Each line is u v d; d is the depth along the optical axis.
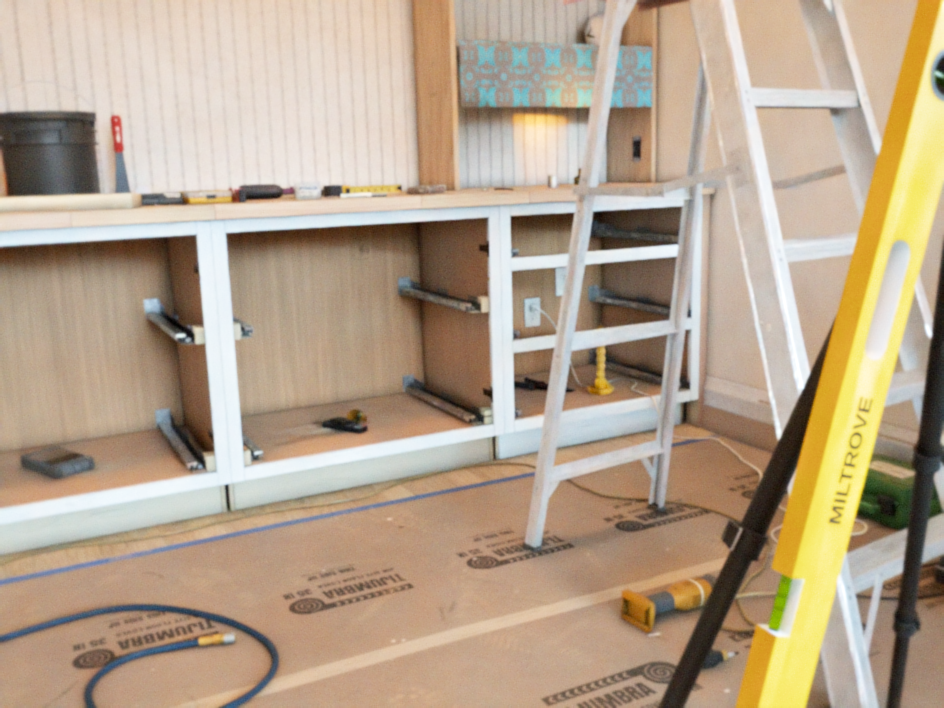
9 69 2.818
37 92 2.863
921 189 0.844
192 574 2.380
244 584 2.313
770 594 2.162
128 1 2.939
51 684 1.884
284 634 2.059
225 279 2.619
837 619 1.672
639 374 3.678
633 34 3.619
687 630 2.024
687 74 3.415
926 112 0.831
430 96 3.325
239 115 3.155
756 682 0.862
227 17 3.085
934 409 1.139
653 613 2.020
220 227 2.590
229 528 2.679
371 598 2.218
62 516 2.591
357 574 2.351
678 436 3.438
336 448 2.901
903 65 0.840
